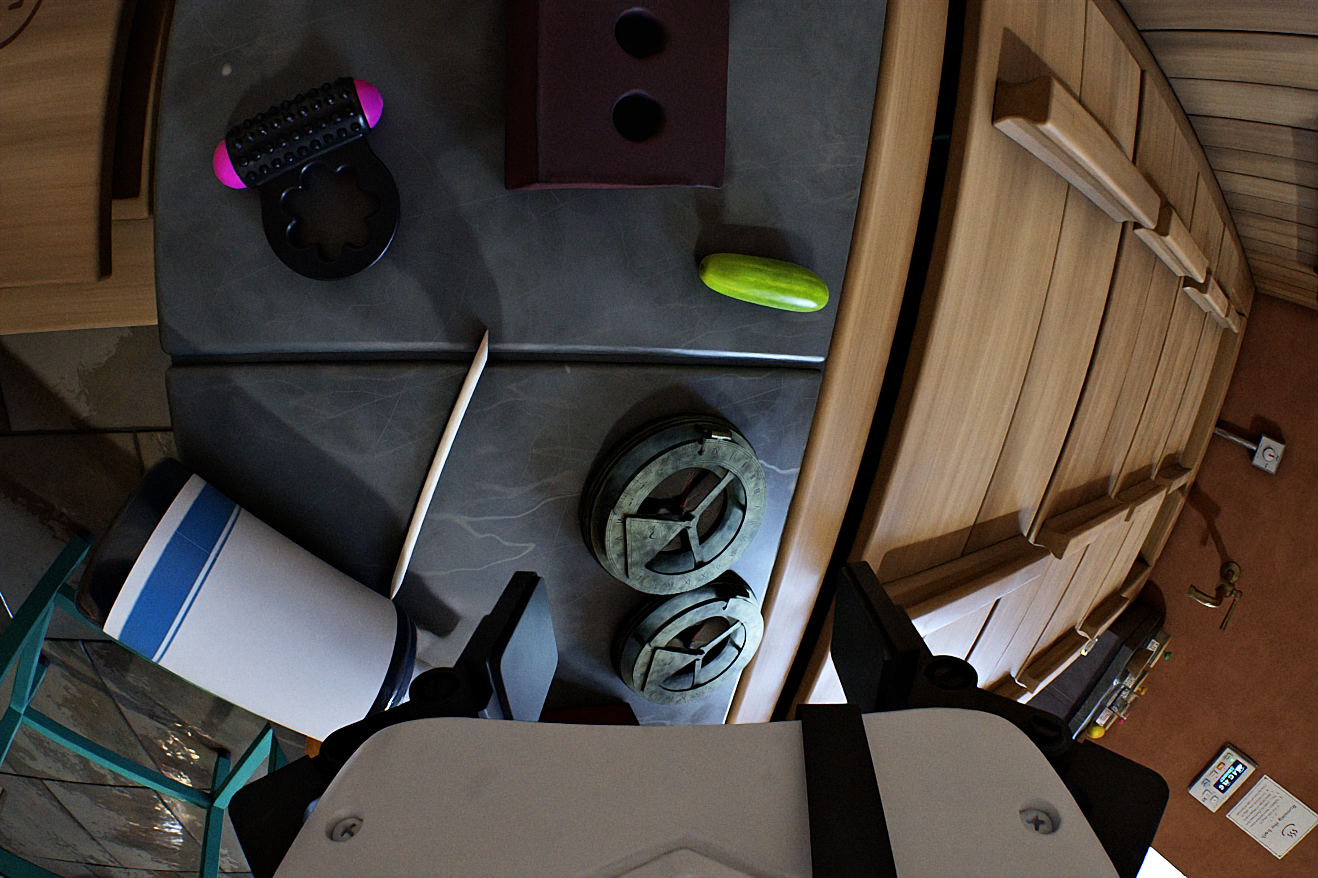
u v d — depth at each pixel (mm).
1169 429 600
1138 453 530
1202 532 1061
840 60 181
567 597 222
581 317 179
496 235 156
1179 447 699
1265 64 201
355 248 131
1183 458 1044
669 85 114
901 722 60
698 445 198
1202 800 873
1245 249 647
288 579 128
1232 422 987
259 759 578
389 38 118
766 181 189
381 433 162
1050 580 507
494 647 99
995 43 194
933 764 52
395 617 158
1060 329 307
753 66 168
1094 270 307
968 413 283
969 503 324
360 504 167
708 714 306
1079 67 228
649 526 202
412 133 133
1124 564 761
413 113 130
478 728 63
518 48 115
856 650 111
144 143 141
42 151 93
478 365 165
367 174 123
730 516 232
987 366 276
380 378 156
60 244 109
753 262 184
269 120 101
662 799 51
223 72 99
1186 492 1047
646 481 195
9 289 130
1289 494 825
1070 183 259
